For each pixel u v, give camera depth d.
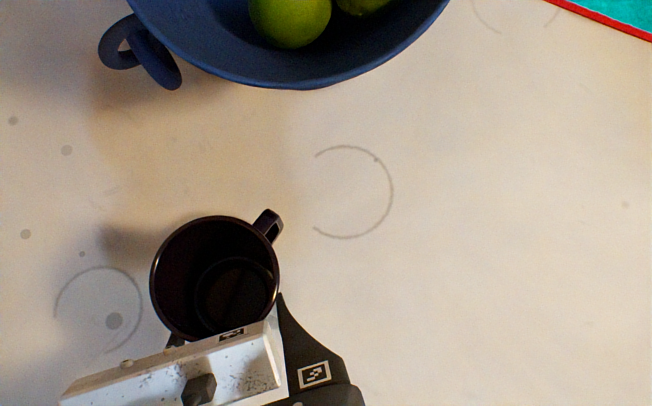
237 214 0.626
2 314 0.611
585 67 0.650
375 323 0.598
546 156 0.630
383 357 0.591
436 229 0.617
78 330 0.606
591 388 0.580
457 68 0.654
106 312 0.608
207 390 0.305
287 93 0.654
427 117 0.643
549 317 0.595
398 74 0.655
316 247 0.616
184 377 0.323
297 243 0.618
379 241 0.616
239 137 0.645
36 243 0.626
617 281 0.600
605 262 0.605
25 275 0.619
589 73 0.648
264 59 0.571
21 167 0.644
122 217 0.629
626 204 0.617
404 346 0.592
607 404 0.576
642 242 0.608
